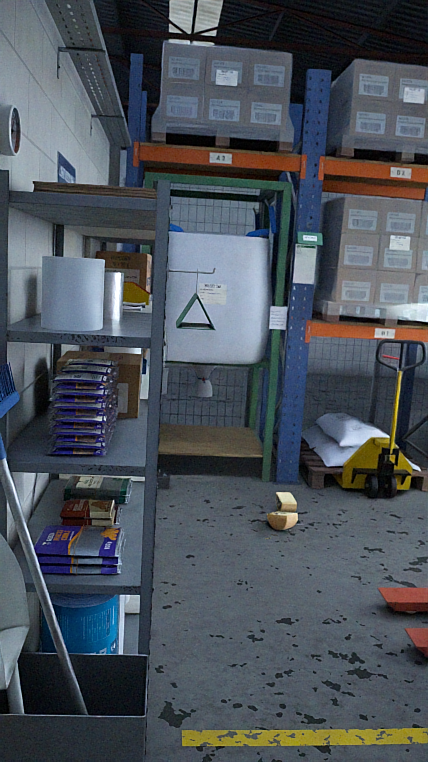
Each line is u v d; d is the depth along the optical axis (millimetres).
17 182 1865
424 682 2609
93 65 2579
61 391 1787
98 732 1532
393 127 4534
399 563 3726
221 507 4456
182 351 4851
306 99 4546
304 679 2592
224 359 4889
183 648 2760
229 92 4410
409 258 4707
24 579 1825
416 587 3440
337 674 2637
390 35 10077
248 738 2235
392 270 4713
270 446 5018
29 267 2096
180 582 3350
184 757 2127
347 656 2769
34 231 2145
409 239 4672
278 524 4088
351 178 5436
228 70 4372
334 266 4775
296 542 3944
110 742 1539
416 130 4547
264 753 2167
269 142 4940
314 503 4643
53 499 2458
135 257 3506
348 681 2593
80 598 1934
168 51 4330
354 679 2608
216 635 2877
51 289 1746
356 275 4693
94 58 2488
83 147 3226
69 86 2688
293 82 14032
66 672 1582
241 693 2482
